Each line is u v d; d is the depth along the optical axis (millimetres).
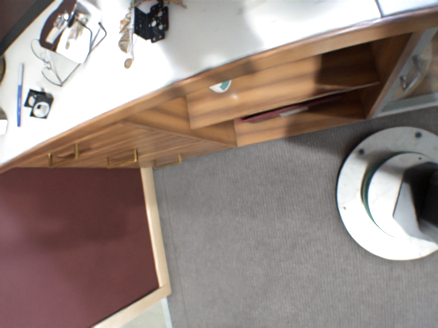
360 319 887
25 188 724
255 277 1080
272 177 1051
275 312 1039
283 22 239
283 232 1030
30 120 446
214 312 1165
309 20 228
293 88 577
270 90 601
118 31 339
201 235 1193
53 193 815
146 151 805
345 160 928
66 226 838
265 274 1061
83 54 355
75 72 381
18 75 461
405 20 191
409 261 819
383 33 215
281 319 1026
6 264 621
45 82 424
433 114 784
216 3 271
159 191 1296
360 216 863
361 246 899
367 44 502
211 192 1170
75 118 377
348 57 522
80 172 934
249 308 1090
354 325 896
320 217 968
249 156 1093
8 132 497
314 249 976
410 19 189
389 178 743
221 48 268
